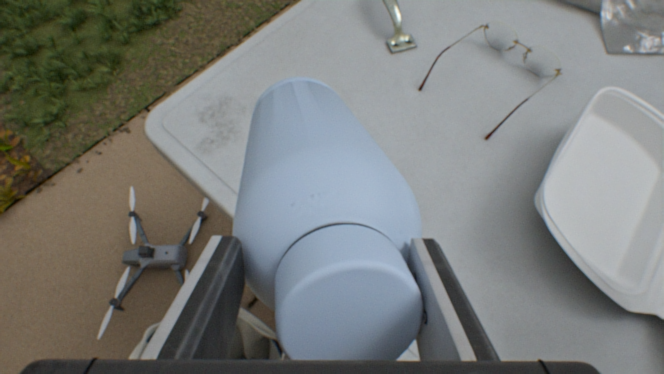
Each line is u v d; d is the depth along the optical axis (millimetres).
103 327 1077
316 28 620
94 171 1390
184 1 1782
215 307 97
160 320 1148
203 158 517
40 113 1513
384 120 534
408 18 623
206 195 506
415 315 107
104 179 1373
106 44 1623
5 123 1497
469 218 465
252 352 849
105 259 1239
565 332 405
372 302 103
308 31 617
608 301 417
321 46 602
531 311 415
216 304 98
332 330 105
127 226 1288
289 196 122
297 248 112
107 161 1407
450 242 453
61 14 1706
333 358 109
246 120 542
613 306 415
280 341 105
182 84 1560
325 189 121
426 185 487
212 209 1306
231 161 513
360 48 597
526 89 550
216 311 98
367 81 567
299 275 101
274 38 613
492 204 473
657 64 563
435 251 119
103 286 1200
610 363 390
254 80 575
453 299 97
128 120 1491
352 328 106
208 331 92
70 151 1424
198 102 560
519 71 566
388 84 563
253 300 1170
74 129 1471
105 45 1670
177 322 87
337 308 102
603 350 396
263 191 127
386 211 125
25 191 1350
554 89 549
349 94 557
